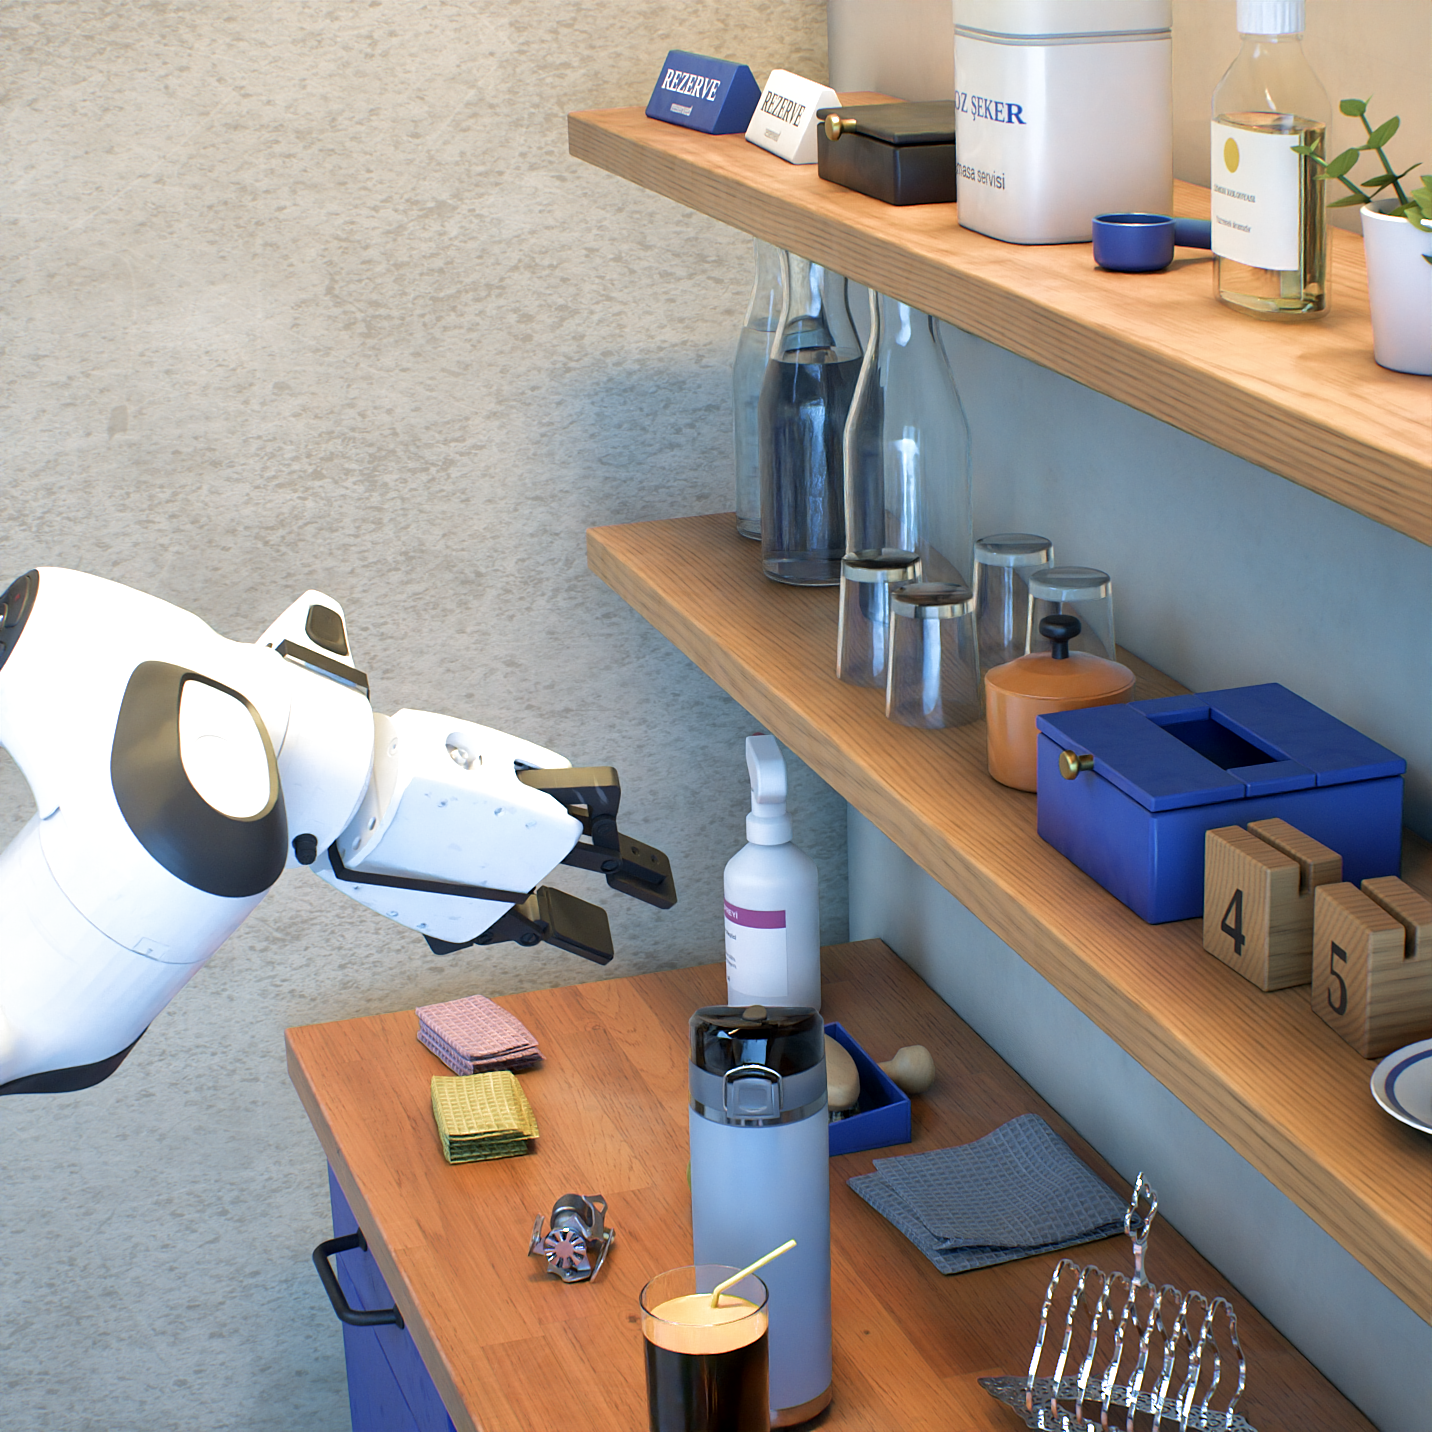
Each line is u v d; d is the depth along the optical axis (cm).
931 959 243.9
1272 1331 189.9
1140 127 161.1
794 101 197.0
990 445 218.8
